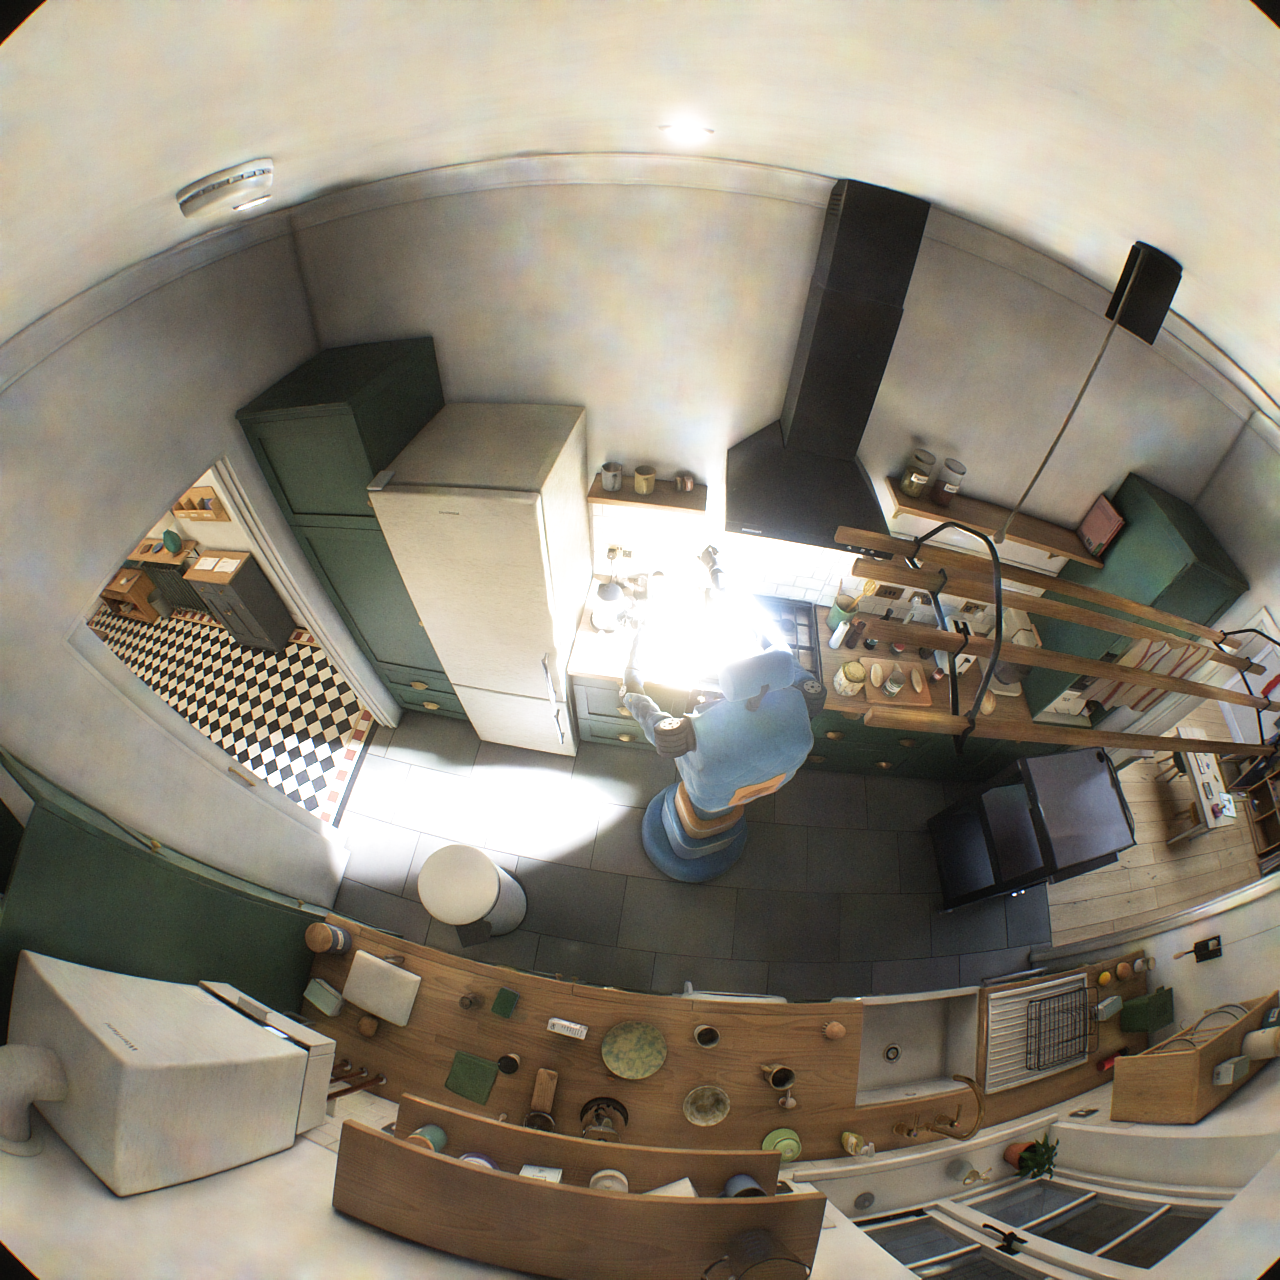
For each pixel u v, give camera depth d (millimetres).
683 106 329
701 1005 1345
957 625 2204
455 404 1767
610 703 2425
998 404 1431
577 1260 389
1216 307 223
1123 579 1508
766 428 1717
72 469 657
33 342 383
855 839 2595
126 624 3193
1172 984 1012
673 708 2364
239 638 3102
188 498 2280
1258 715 616
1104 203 180
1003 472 1652
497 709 2461
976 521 1676
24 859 343
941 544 2011
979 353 1302
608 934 2242
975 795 2098
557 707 2345
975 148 217
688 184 1054
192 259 769
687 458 1907
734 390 1637
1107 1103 730
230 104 93
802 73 169
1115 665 625
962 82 106
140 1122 211
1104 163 111
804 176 933
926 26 66
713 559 1948
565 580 1924
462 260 1301
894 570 716
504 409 1732
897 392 1512
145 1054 305
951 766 2577
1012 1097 1001
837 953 2189
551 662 2034
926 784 2813
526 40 133
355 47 91
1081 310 1028
